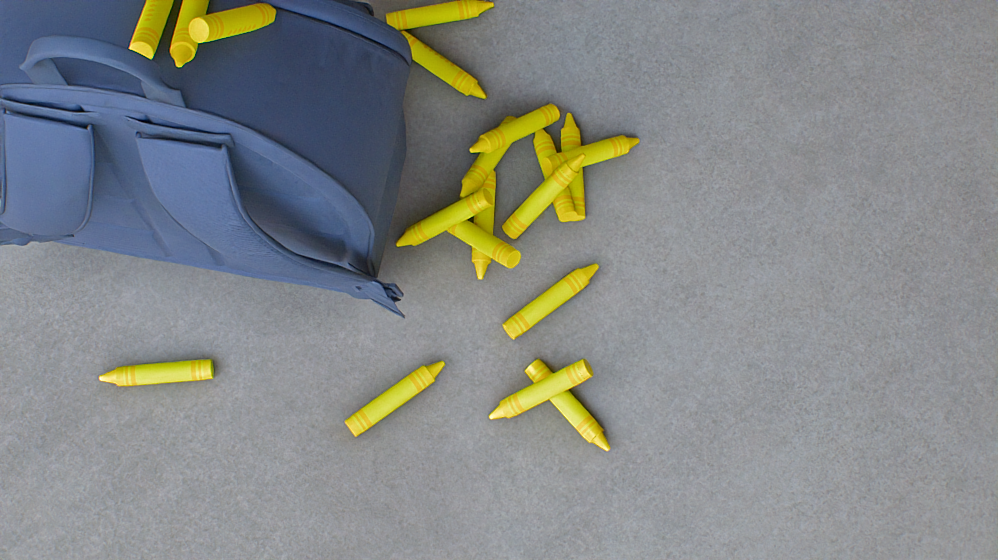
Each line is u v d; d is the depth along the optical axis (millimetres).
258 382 1422
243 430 1411
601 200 1465
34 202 1175
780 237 1457
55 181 1143
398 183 1405
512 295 1443
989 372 1427
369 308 1439
